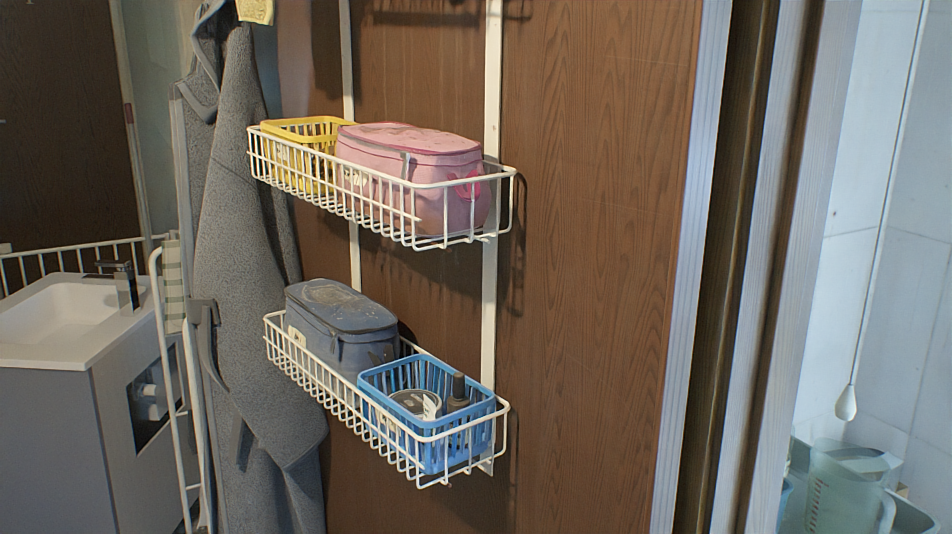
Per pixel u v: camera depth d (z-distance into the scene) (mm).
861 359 1705
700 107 594
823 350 1636
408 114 905
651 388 681
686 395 693
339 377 898
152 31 3416
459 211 747
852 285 1618
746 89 628
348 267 1107
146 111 4019
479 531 961
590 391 745
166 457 2286
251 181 1112
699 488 753
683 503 773
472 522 970
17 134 4216
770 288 698
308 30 1063
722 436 728
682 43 585
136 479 2117
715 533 769
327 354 951
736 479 759
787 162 659
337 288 1052
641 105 628
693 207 624
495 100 767
